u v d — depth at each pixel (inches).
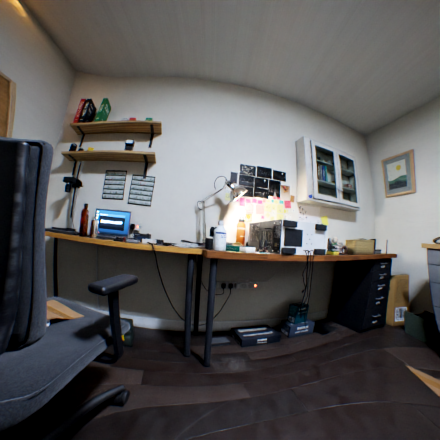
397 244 74.52
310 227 52.77
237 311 72.60
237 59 61.06
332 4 42.37
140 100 69.68
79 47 55.98
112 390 26.55
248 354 52.62
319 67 57.18
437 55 54.10
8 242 11.05
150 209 68.63
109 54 57.00
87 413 23.94
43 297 12.75
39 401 13.06
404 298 63.77
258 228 61.09
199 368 43.24
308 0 41.61
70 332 19.30
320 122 87.69
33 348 16.25
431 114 66.33
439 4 45.70
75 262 61.05
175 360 45.87
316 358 45.72
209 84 76.38
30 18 51.39
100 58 58.57
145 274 66.79
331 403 30.14
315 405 29.52
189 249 50.05
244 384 36.45
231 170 75.54
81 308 28.00
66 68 59.80
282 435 24.91
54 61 55.64
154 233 68.42
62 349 16.35
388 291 61.61
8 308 11.22
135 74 68.14
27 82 48.17
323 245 53.98
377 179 89.75
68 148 62.17
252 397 31.59
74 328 20.40
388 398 33.18
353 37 47.65
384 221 84.48
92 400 24.50
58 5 48.69
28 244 12.02
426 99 66.46
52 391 13.53
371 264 60.30
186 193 71.57
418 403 34.12
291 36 47.94
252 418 26.77
